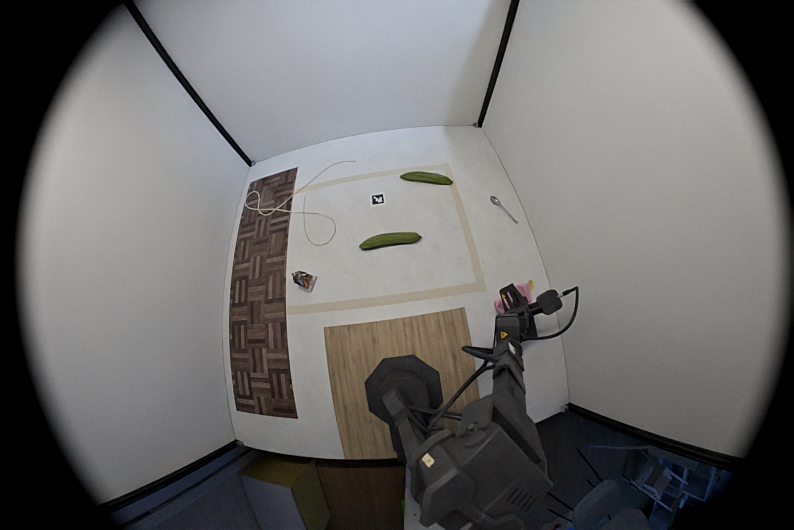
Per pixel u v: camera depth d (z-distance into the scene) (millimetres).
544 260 580
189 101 338
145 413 172
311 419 458
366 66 492
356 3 280
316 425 453
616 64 152
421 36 406
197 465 226
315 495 773
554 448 939
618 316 305
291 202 674
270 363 504
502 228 627
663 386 165
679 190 139
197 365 388
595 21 127
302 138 728
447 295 565
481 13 318
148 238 284
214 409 389
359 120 712
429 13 330
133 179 218
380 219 642
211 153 505
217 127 503
